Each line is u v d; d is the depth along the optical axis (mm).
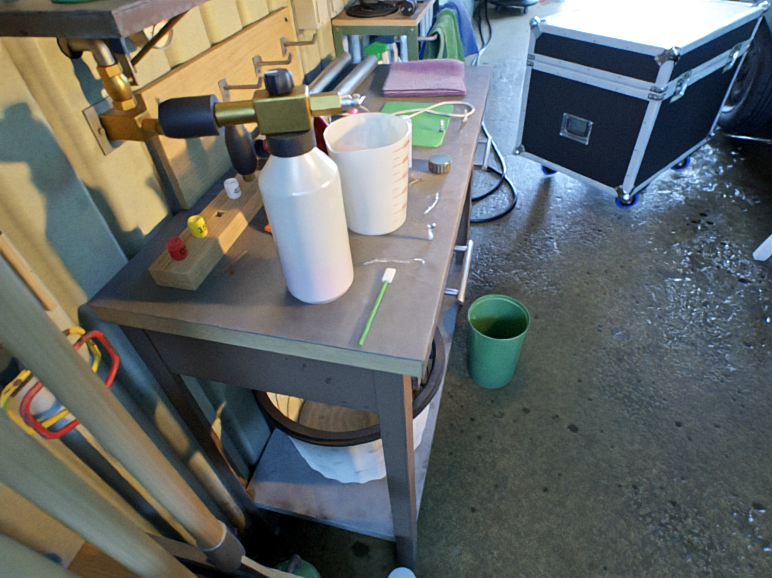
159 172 706
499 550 1100
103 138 581
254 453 1110
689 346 1520
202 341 623
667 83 1615
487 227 2074
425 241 646
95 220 589
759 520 1115
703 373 1438
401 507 838
